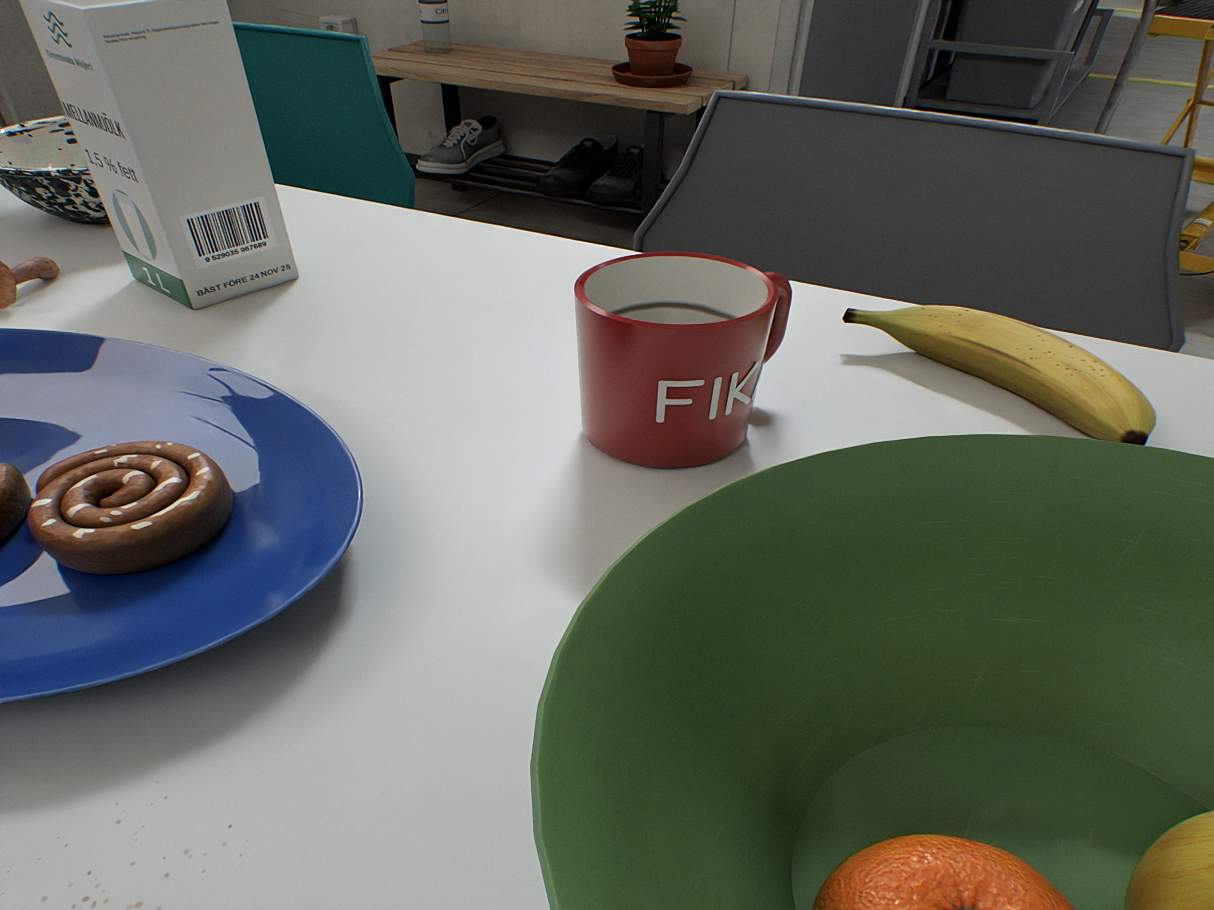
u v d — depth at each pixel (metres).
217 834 0.277
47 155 0.707
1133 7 5.066
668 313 0.447
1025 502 0.294
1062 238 0.688
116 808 0.284
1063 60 2.930
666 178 2.394
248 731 0.308
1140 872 0.226
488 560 0.378
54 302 0.571
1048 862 0.265
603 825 0.201
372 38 2.504
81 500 0.361
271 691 0.322
